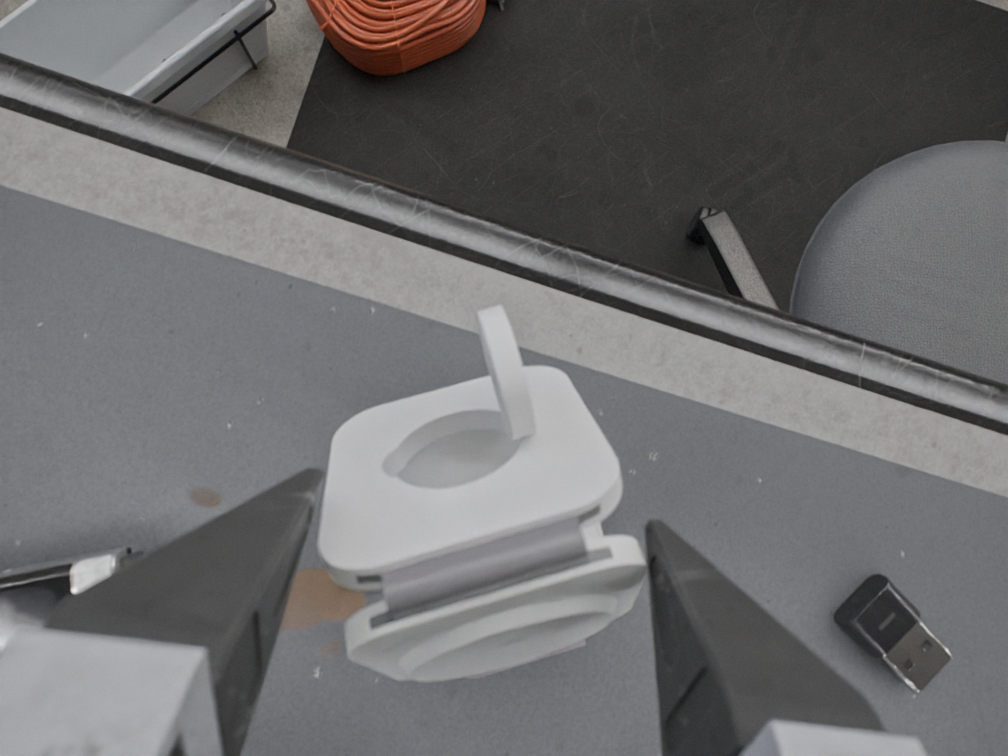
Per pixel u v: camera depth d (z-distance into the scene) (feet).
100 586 0.318
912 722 0.678
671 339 0.693
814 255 1.770
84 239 0.656
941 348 1.673
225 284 0.662
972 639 0.687
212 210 0.672
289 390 0.660
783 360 0.700
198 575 0.338
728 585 0.428
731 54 3.405
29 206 0.655
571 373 0.678
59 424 0.644
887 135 3.430
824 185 3.394
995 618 0.690
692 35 3.398
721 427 0.684
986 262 1.693
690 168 3.356
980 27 3.496
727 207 3.356
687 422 0.682
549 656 0.660
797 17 3.438
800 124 3.405
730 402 0.693
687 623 0.392
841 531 0.685
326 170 0.688
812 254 1.777
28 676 0.243
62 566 0.588
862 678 0.678
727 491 0.680
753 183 3.372
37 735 0.228
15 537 0.636
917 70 3.461
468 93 3.309
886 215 1.716
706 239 3.093
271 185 0.678
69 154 0.667
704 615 0.390
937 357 1.672
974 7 3.500
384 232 0.682
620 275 0.697
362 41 3.036
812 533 0.683
